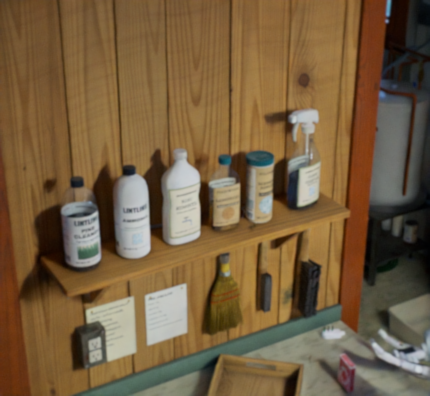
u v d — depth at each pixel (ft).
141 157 7.092
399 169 14.604
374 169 14.684
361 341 8.760
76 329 7.396
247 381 8.129
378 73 8.006
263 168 7.252
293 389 8.023
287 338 8.783
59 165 6.729
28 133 6.486
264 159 7.263
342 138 8.178
